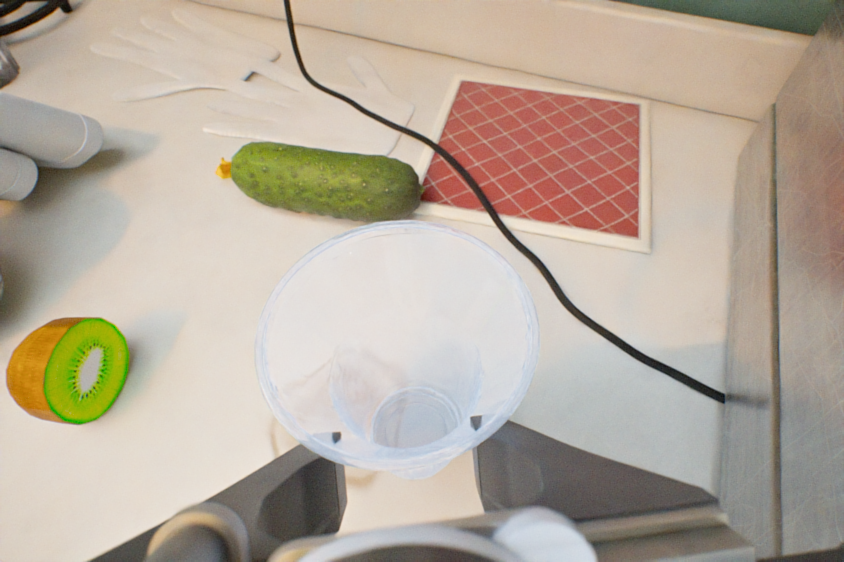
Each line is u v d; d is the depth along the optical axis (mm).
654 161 391
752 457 210
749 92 403
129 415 265
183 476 247
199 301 309
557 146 392
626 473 113
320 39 499
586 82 448
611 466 118
